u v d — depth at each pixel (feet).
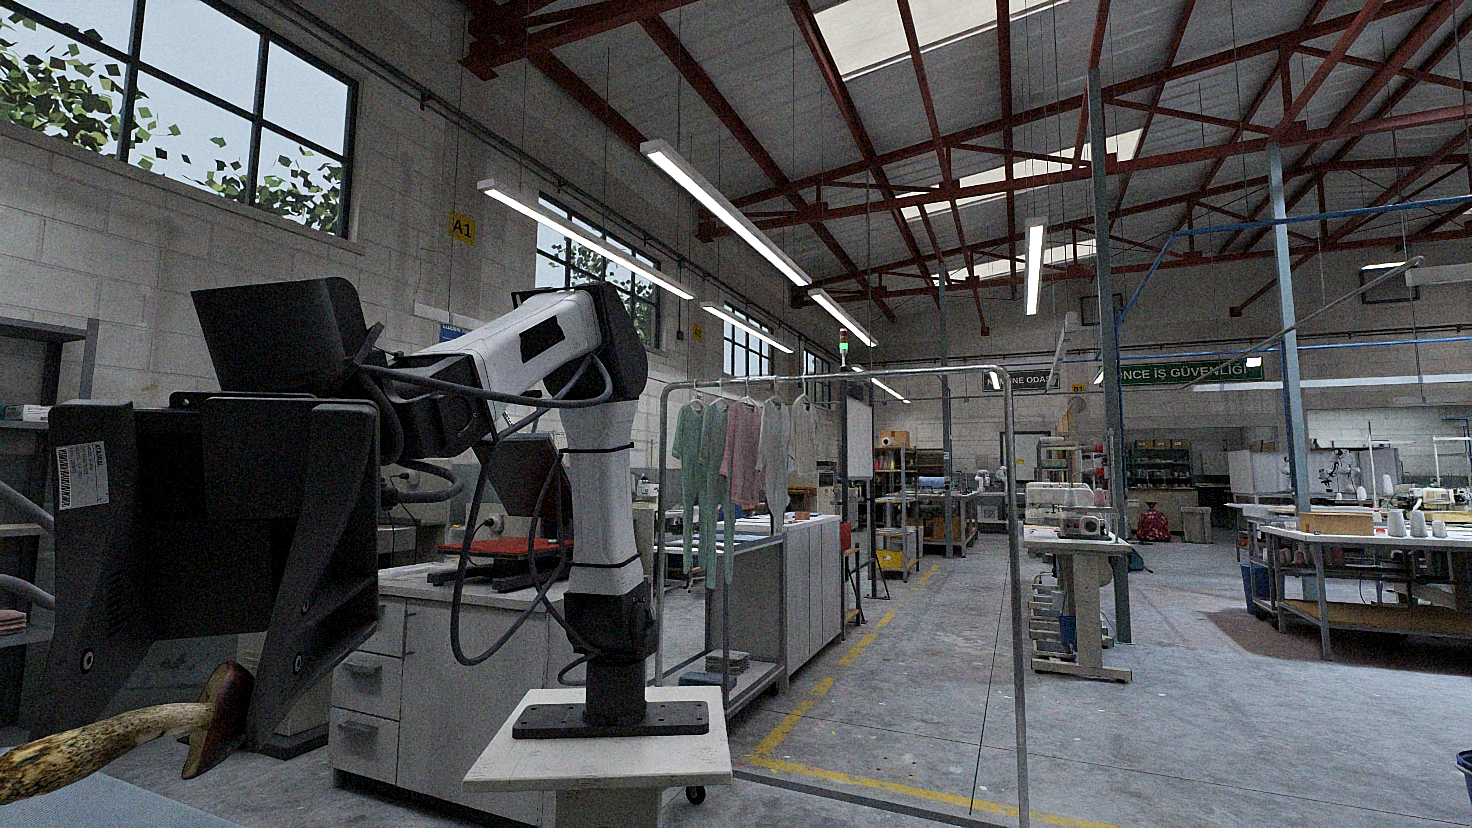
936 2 17.775
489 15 15.728
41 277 8.818
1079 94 22.443
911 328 48.471
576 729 2.116
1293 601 15.259
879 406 48.870
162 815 1.569
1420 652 13.793
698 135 22.634
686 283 26.197
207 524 0.844
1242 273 40.444
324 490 0.819
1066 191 30.101
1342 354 38.070
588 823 2.043
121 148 9.889
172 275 10.191
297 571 0.767
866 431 19.289
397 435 1.180
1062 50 20.012
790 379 6.559
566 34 14.684
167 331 10.110
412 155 14.376
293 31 12.064
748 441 6.749
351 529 0.889
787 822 6.885
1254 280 40.157
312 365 1.076
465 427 1.372
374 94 13.567
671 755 1.986
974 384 46.257
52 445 0.734
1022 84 20.977
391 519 9.546
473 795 6.630
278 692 0.719
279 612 0.737
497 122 16.778
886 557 22.900
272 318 1.028
